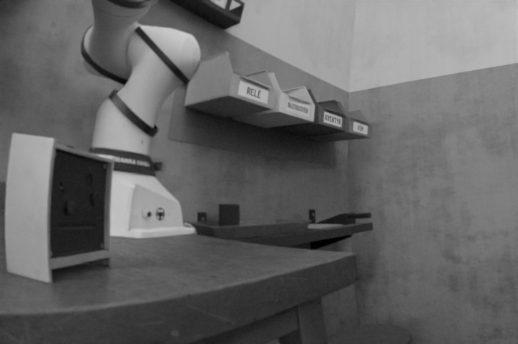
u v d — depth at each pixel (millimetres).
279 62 1054
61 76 316
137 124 345
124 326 91
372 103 1463
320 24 1332
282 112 777
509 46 1414
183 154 623
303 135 1093
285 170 1006
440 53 1468
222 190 727
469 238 1213
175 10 629
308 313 292
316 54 1285
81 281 96
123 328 90
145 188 341
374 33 1576
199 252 277
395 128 1404
